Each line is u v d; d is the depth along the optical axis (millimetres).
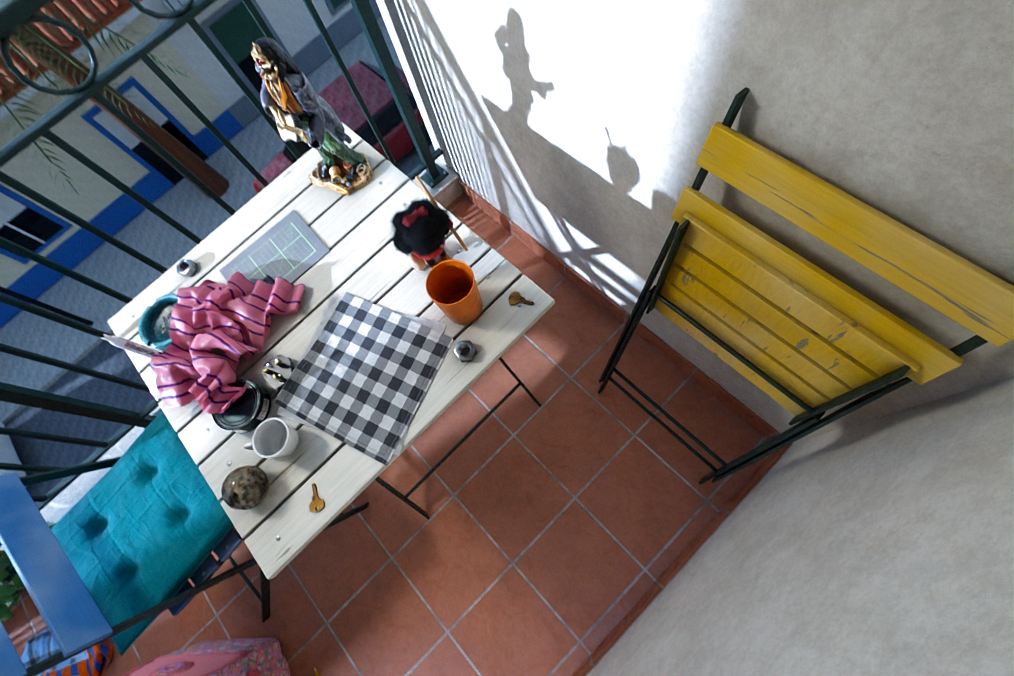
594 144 914
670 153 774
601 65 746
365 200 901
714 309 847
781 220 700
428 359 765
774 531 853
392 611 1311
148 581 934
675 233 807
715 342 927
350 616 1326
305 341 819
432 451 1443
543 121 991
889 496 620
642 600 1187
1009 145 432
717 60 589
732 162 627
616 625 1206
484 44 947
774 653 558
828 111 532
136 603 924
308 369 791
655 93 704
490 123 1180
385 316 806
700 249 756
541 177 1186
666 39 622
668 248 844
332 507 713
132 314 905
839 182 585
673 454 1324
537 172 1182
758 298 734
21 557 814
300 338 822
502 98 1048
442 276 738
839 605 527
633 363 1429
